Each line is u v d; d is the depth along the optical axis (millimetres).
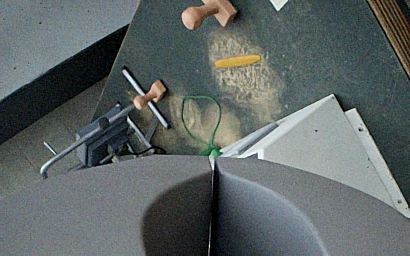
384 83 479
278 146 523
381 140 543
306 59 553
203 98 839
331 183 73
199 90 830
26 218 51
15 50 1281
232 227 80
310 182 73
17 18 1278
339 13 463
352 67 501
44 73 1309
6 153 1737
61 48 1333
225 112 809
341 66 514
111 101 1280
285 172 82
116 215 53
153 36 827
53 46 1323
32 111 1602
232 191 78
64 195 59
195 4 656
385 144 542
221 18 597
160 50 843
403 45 441
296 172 83
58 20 1324
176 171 78
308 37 524
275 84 639
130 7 1409
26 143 1765
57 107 1797
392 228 53
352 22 457
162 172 76
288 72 598
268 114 705
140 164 85
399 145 523
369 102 517
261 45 604
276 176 77
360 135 564
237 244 80
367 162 575
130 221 51
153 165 84
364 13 437
